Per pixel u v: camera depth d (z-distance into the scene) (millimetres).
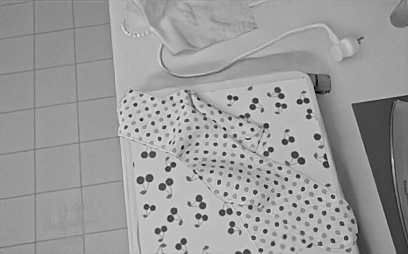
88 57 1756
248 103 582
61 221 1516
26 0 1869
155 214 531
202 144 554
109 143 1617
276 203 527
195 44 719
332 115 668
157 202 536
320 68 698
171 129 563
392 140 638
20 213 1531
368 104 668
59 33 1802
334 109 672
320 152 553
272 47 716
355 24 727
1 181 1576
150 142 563
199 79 698
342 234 513
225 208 531
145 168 553
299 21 732
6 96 1702
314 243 509
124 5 756
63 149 1614
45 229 1508
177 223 526
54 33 1803
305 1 747
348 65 699
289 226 517
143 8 718
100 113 1663
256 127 560
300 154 553
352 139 653
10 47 1784
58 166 1590
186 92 577
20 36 1803
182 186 543
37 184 1568
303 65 701
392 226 600
